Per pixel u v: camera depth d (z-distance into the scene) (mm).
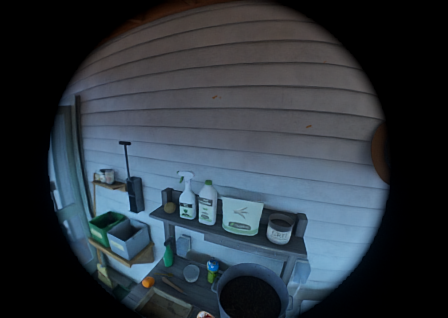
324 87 649
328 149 696
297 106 700
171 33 820
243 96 777
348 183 688
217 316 652
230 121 825
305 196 774
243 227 699
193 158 949
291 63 674
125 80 1013
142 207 1171
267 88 735
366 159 639
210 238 882
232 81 775
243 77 755
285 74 690
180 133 947
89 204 1484
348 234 734
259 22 672
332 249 779
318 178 734
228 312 594
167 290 777
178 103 903
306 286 878
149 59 915
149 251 1238
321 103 664
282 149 766
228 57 755
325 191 739
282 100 719
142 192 1157
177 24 801
